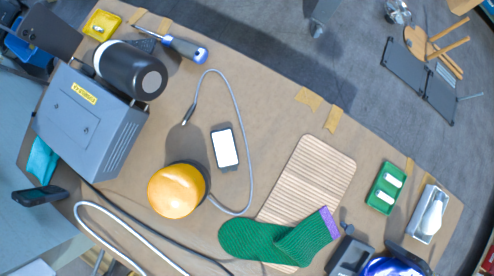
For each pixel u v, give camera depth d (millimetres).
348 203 379
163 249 371
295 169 380
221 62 399
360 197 380
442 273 1053
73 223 373
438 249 366
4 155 369
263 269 369
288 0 1207
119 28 407
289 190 377
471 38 1219
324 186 377
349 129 390
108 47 308
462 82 1178
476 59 1201
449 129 1147
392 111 1154
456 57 1196
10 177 332
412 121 1150
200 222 376
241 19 1193
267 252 364
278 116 392
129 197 379
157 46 402
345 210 378
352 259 356
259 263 370
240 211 378
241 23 1191
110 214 369
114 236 372
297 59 1174
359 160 386
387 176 365
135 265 361
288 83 397
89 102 307
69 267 1063
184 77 397
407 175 383
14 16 1150
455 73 1159
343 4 1210
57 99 306
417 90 1142
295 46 1181
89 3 1213
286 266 365
